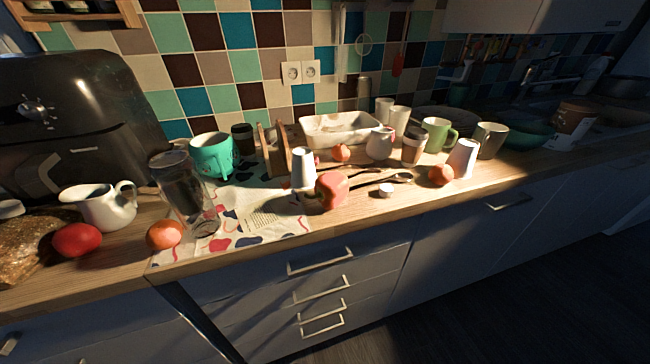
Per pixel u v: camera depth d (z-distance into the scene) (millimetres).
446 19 838
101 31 590
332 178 454
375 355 975
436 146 655
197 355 631
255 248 407
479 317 1091
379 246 585
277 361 966
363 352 985
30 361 426
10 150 404
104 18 524
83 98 408
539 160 628
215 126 827
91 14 514
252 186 554
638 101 1071
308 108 898
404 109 991
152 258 385
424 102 1026
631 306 1110
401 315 1108
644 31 1129
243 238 417
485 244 829
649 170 932
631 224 1416
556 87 1294
